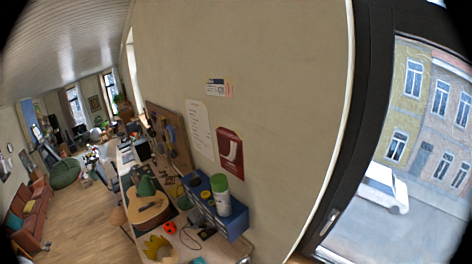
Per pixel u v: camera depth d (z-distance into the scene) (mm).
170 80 783
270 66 318
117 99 4682
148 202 1055
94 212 1823
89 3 593
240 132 491
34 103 2142
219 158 667
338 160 442
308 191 364
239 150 529
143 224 886
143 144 1744
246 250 804
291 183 403
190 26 470
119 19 1260
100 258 1114
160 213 973
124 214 1312
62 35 754
